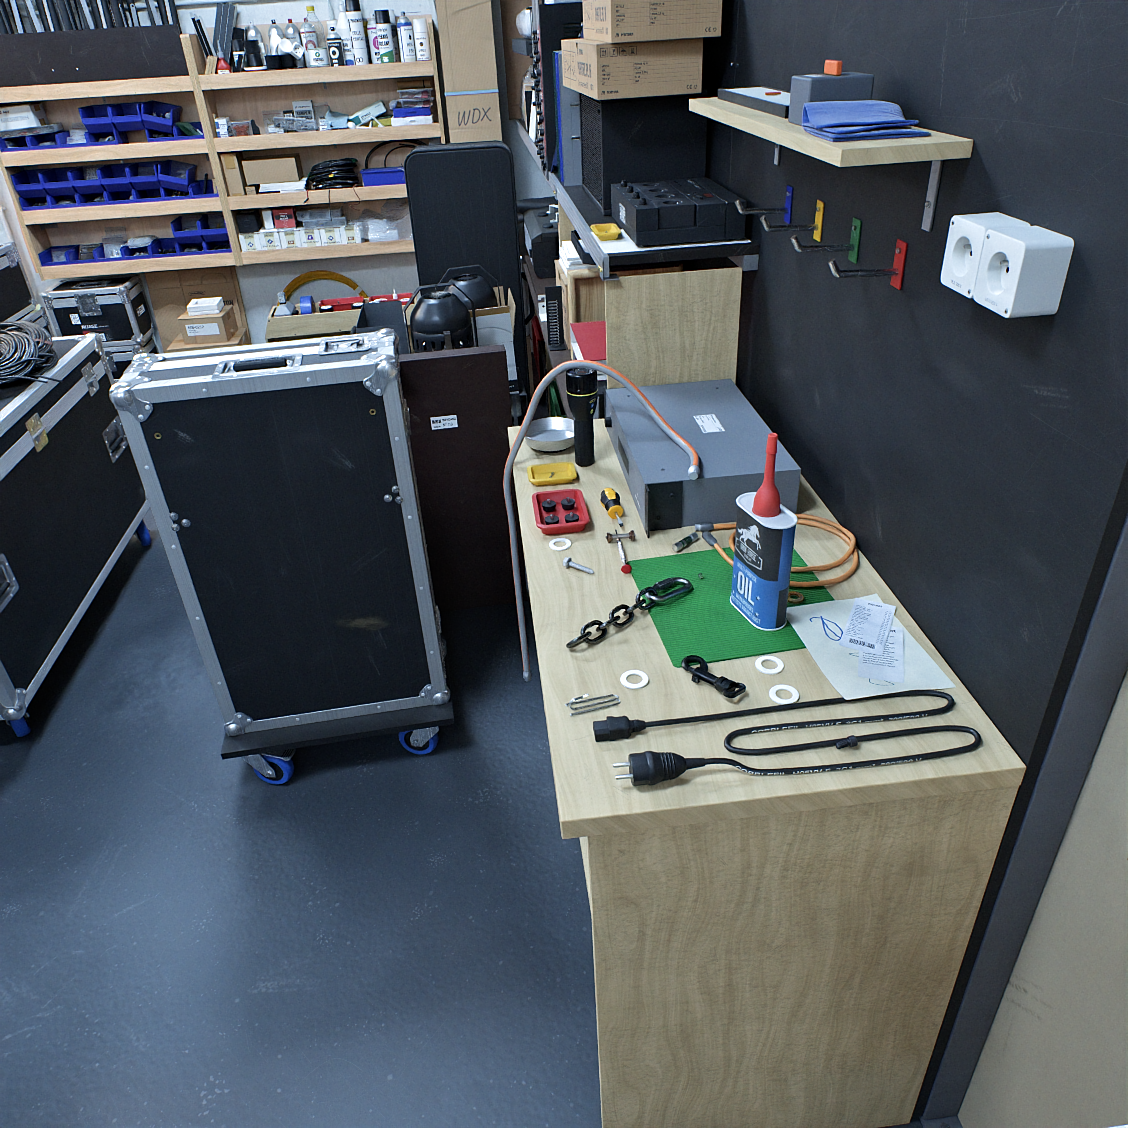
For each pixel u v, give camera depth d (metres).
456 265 3.332
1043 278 0.831
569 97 2.308
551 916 1.762
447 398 2.333
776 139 1.147
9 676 2.144
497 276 3.361
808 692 1.100
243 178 4.027
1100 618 0.870
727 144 1.864
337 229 4.139
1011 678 0.991
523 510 1.544
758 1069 1.267
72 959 1.735
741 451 1.499
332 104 4.007
